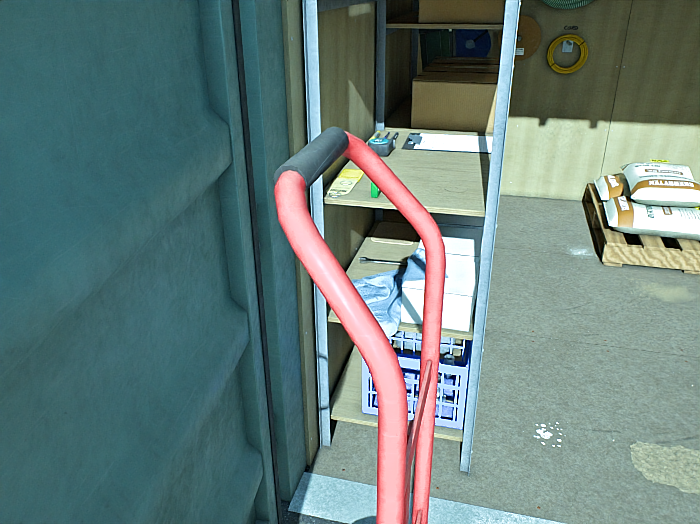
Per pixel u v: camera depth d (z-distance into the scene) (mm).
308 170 535
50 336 636
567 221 3716
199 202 1038
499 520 1687
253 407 1362
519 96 3866
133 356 825
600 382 2253
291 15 1322
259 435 1398
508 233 3554
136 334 831
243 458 1367
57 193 636
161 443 882
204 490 1135
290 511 1730
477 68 2461
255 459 1394
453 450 1939
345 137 647
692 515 1694
